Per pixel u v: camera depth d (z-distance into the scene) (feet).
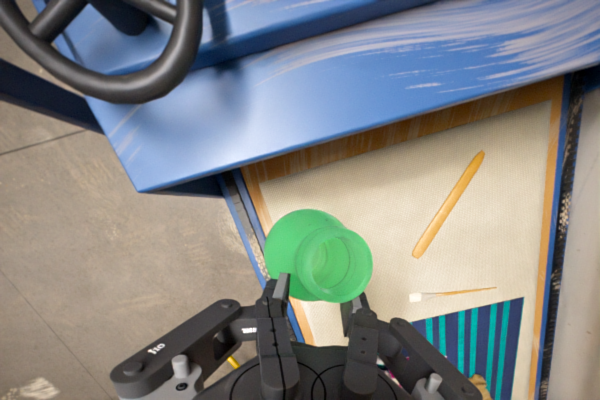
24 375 4.616
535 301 1.963
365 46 0.718
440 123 1.414
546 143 1.516
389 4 0.652
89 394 4.927
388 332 0.451
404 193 1.536
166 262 4.121
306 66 0.720
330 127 0.785
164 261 4.112
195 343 0.327
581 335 2.007
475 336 2.023
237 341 0.426
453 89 0.783
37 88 0.750
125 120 0.722
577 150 1.571
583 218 1.741
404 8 0.684
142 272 4.140
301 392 0.289
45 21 0.495
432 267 1.751
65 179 3.531
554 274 1.879
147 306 4.372
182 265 4.169
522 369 2.236
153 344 0.308
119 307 4.324
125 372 0.264
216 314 0.378
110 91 0.538
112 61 0.613
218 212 3.917
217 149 0.774
